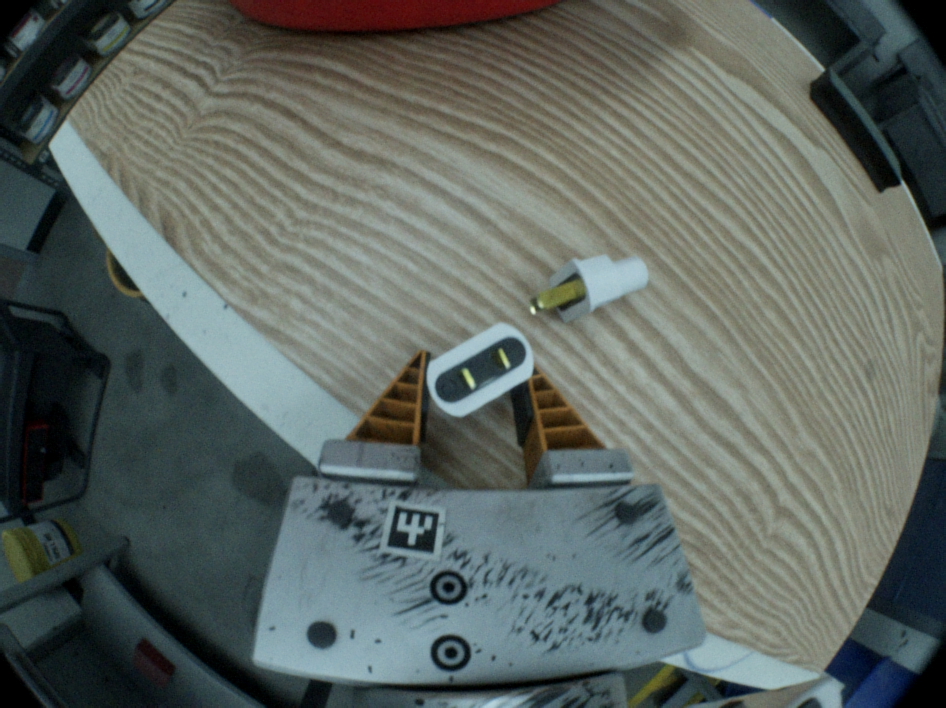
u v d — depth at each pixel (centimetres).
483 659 5.7
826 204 19.5
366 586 6.7
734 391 17.4
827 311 18.6
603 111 18.1
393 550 7.5
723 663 16.4
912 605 34.2
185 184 16.0
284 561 6.8
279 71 16.9
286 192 16.4
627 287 14.7
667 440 16.9
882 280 19.9
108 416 94.2
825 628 17.0
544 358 16.7
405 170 16.9
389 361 16.2
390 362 16.2
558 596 6.9
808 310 18.3
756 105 19.6
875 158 18.6
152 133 16.1
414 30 17.7
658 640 5.9
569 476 10.1
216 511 95.9
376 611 6.3
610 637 6.1
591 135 17.8
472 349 12.6
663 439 16.9
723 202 18.3
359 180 16.7
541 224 17.2
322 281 16.3
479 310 16.7
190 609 91.1
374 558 7.3
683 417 17.0
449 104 17.4
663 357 17.2
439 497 8.7
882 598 50.0
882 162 18.0
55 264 94.8
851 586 17.5
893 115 57.6
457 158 17.1
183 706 67.5
